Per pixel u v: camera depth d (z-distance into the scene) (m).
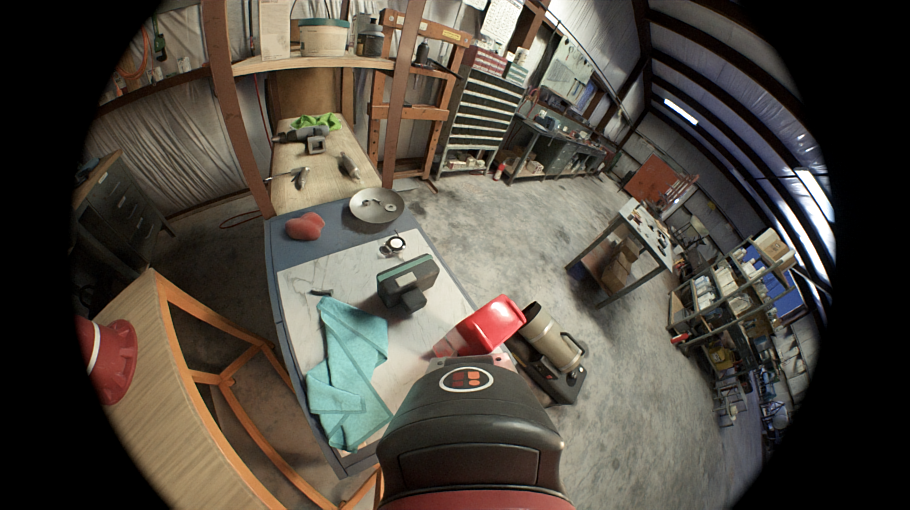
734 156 2.559
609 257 2.103
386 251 0.456
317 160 0.630
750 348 0.995
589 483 0.715
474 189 2.420
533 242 2.109
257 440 0.467
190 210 1.055
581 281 1.960
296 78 0.694
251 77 0.791
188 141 0.728
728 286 1.259
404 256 0.462
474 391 0.063
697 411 1.153
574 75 2.142
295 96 0.770
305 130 0.659
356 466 0.192
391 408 0.267
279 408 0.679
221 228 1.115
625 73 2.909
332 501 0.469
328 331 0.300
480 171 2.790
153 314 0.175
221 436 0.156
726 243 4.049
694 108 2.604
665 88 3.030
